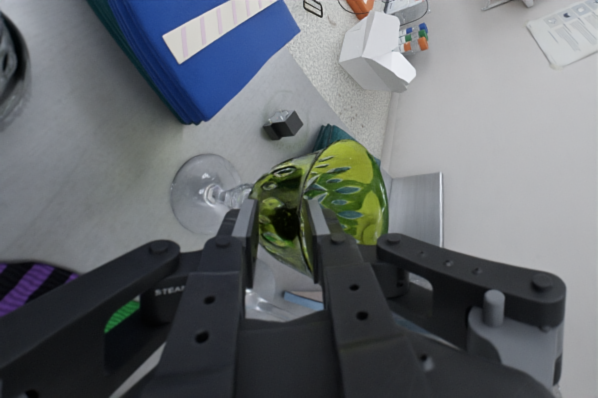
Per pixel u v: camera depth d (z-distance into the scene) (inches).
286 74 11.55
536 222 9.25
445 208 12.70
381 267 2.11
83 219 2.58
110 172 3.58
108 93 4.36
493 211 11.10
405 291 2.01
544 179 11.17
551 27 22.57
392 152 19.11
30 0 3.09
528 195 10.87
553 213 9.17
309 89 12.64
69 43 3.78
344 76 19.18
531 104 16.56
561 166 11.23
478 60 24.57
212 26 5.62
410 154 18.12
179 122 5.99
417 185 14.66
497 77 21.08
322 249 2.18
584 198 8.85
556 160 11.75
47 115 2.84
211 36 5.49
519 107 16.97
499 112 17.61
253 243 2.43
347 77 19.53
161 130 5.35
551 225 8.67
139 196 3.90
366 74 19.21
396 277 2.06
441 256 2.04
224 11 6.16
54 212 2.20
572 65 17.26
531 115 15.73
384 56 23.60
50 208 2.17
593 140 11.29
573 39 19.44
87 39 4.26
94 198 2.98
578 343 3.90
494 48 24.88
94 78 4.14
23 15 2.89
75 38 3.96
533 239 8.54
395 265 2.08
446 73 25.34
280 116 8.93
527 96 17.43
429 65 28.07
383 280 2.03
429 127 19.88
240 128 7.98
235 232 2.25
